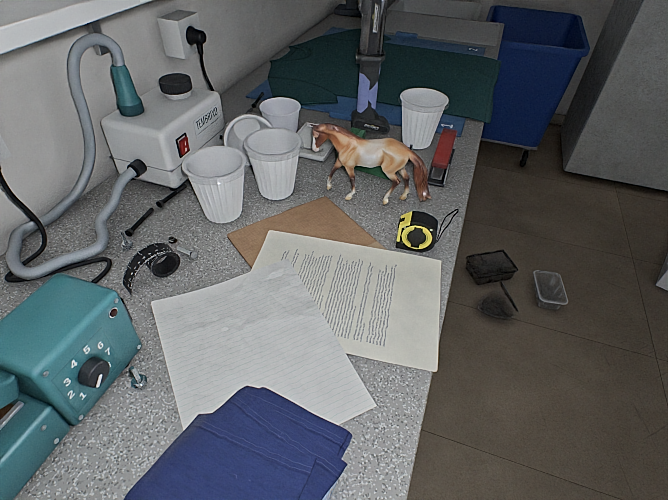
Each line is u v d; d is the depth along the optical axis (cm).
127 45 84.3
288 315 61.1
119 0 49.1
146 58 89.8
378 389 53.5
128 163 81.3
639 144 234.4
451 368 159.7
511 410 148.1
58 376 43.4
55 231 73.6
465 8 280.2
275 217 77.4
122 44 83.1
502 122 251.4
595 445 140.0
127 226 75.1
